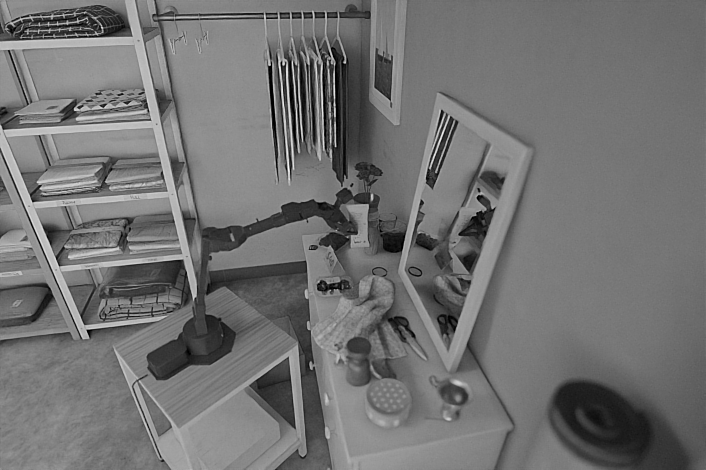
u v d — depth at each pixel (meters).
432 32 1.396
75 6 2.005
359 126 2.605
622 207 0.705
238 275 2.974
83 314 2.556
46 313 2.524
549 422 0.661
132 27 1.745
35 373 2.260
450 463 1.174
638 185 0.669
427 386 1.225
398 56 1.693
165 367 1.364
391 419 1.086
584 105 0.766
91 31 1.816
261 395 2.166
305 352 2.421
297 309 2.734
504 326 1.128
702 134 0.558
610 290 0.749
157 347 1.489
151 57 2.185
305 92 2.116
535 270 0.967
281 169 2.645
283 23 2.231
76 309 2.372
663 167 0.622
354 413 1.147
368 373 1.218
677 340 0.625
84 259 2.282
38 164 2.335
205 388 1.343
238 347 1.495
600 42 0.713
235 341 1.519
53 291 2.286
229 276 2.964
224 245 1.301
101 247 2.288
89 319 2.486
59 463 1.837
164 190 2.148
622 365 0.736
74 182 2.081
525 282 1.011
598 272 0.774
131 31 1.942
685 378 0.617
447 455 1.149
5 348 2.409
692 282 0.593
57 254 2.323
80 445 1.912
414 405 1.170
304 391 2.191
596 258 0.775
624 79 0.674
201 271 1.343
